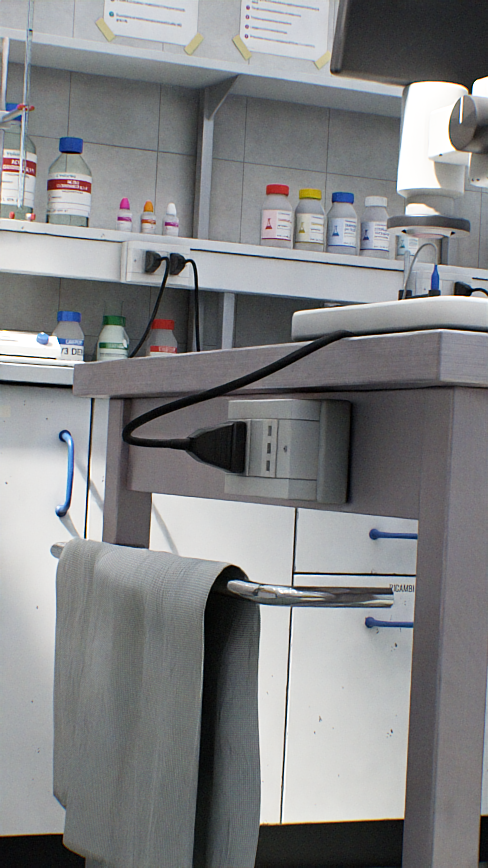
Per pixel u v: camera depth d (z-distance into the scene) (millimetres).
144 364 1652
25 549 2968
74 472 3003
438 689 1195
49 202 3392
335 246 3616
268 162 3809
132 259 3366
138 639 1473
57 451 2990
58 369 2967
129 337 3679
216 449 1389
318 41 3856
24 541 2967
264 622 3151
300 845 3258
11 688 2959
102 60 3499
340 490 1344
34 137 3592
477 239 4027
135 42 3682
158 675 1413
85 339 3639
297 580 3178
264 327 3807
